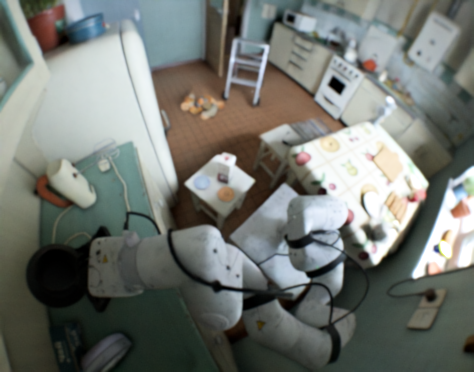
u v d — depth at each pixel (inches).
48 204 18.38
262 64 73.35
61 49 14.78
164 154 34.64
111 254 8.88
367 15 53.27
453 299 8.32
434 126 50.13
